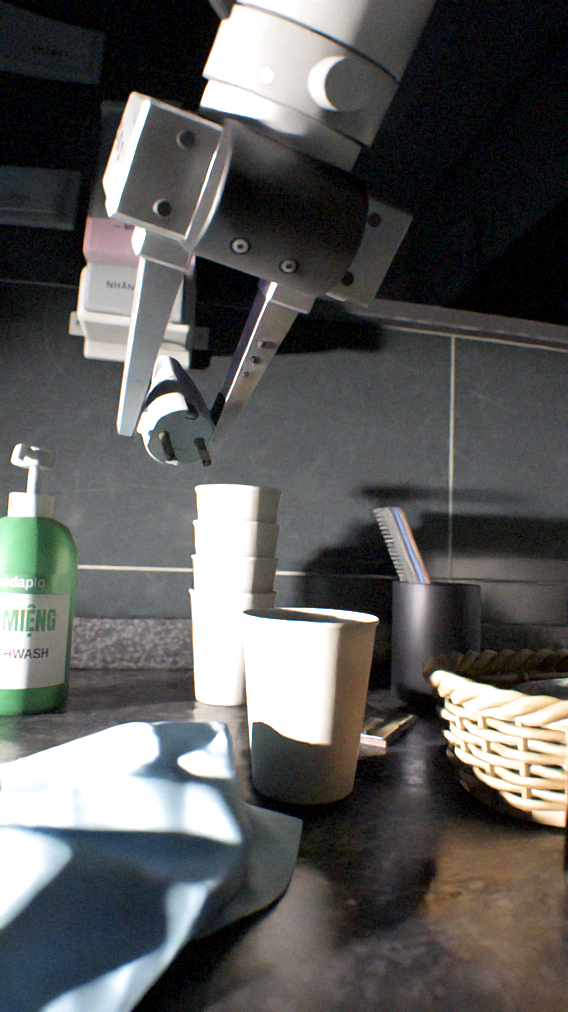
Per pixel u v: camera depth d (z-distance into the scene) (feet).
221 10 0.668
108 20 2.190
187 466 2.085
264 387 2.177
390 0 0.631
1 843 0.579
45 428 1.994
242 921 0.592
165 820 0.690
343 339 2.265
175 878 0.582
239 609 1.509
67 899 0.521
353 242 0.742
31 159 2.071
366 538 2.204
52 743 1.146
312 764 0.916
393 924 0.594
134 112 0.701
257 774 0.958
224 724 0.904
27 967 0.471
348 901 0.641
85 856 0.568
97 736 0.837
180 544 2.053
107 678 1.772
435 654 1.580
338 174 0.731
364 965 0.524
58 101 2.114
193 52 2.255
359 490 2.218
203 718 1.388
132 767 0.787
